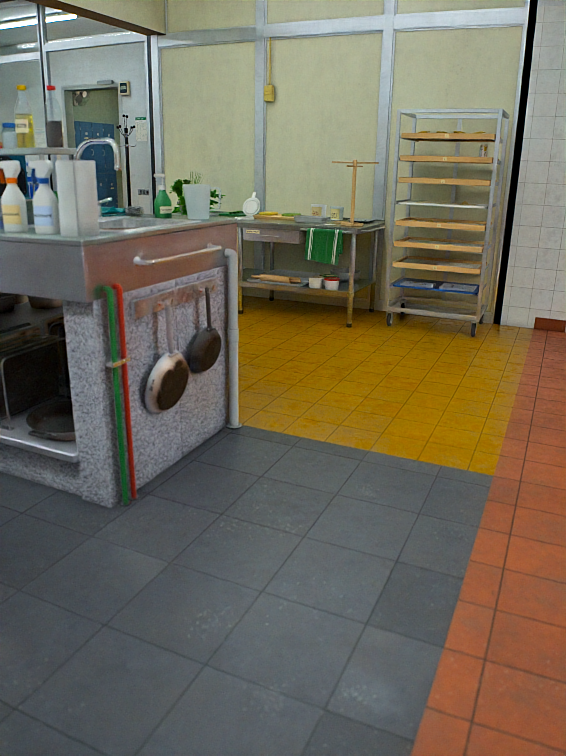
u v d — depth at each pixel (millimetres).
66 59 8364
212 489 2221
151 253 2068
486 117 4228
